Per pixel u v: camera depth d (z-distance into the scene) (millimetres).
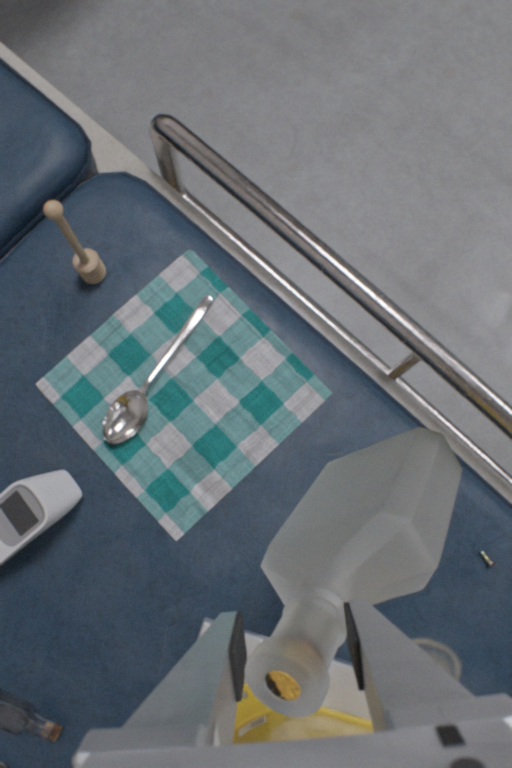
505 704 121
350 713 397
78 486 433
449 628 421
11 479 433
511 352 1260
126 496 433
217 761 106
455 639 420
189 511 431
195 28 1378
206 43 1371
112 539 428
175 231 467
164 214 471
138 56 1363
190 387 443
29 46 1365
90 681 411
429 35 1386
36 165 474
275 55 1369
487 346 1262
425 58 1375
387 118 1346
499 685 415
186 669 168
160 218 469
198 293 457
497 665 417
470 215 1310
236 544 429
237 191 480
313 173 1320
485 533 433
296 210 1304
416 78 1365
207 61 1363
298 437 442
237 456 437
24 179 472
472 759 95
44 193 479
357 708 397
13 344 450
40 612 418
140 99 1344
